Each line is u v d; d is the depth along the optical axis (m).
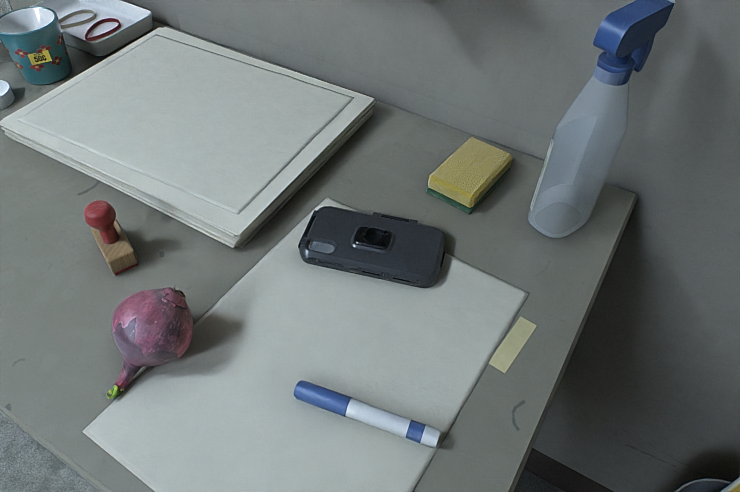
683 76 0.613
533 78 0.708
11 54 0.830
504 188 0.727
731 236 0.701
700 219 0.709
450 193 0.691
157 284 0.614
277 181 0.684
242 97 0.801
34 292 0.604
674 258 0.765
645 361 0.918
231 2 0.896
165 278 0.620
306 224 0.678
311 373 0.545
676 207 0.716
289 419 0.512
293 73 0.847
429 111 0.827
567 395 1.086
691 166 0.672
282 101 0.796
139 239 0.658
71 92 0.804
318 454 0.491
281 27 0.874
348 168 0.748
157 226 0.672
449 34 0.730
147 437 0.499
